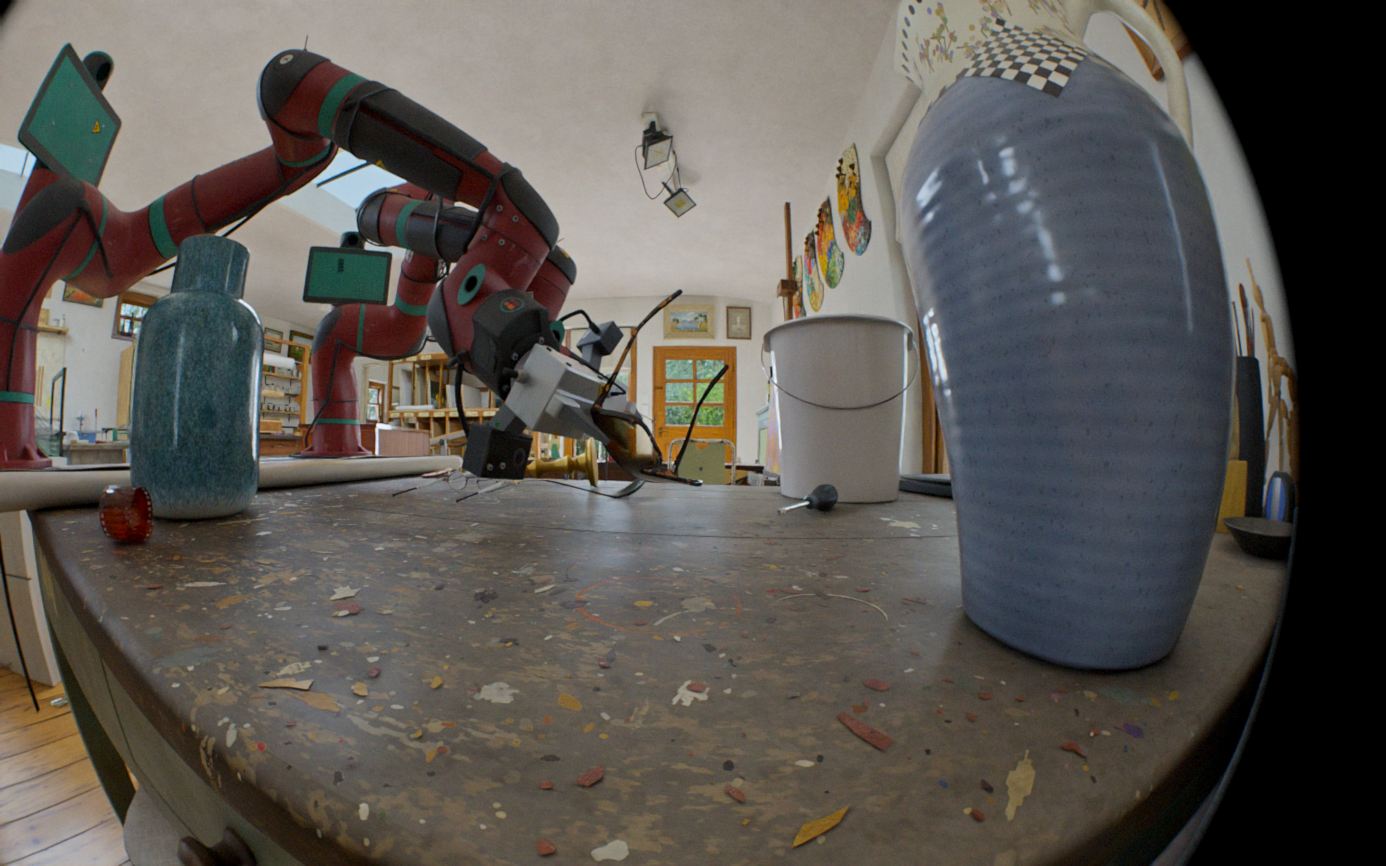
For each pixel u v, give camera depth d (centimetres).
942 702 9.6
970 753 6.9
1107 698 5.4
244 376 34.5
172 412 27.7
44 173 16.9
